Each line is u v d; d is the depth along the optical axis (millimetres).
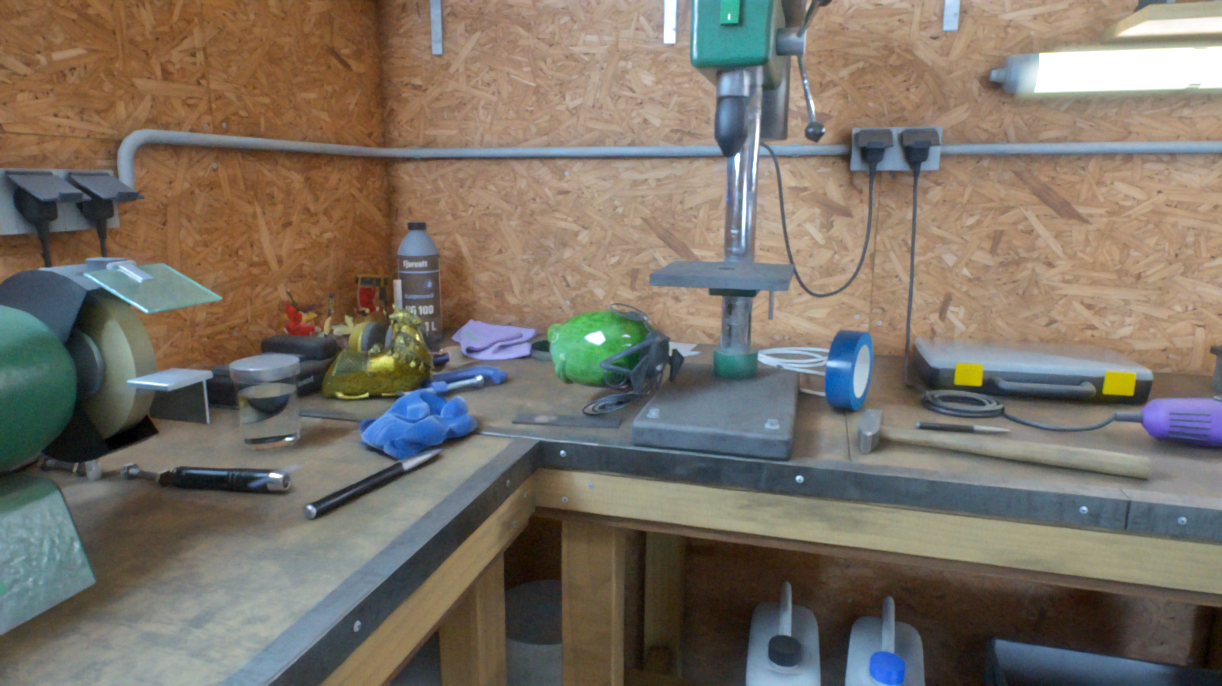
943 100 1360
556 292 1639
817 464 893
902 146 1343
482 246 1667
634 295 1592
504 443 963
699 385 1112
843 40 1386
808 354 1465
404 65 1636
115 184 954
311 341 1217
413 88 1640
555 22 1527
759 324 1530
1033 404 1144
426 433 921
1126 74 1220
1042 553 837
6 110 902
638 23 1482
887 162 1354
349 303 1587
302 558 667
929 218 1403
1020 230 1365
